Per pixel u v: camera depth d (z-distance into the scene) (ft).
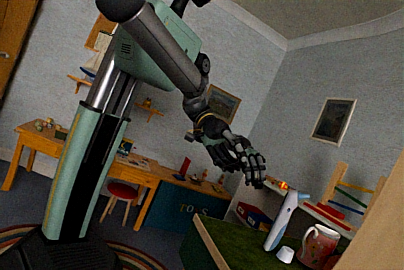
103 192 7.484
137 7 1.393
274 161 7.135
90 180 3.388
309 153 6.055
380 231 0.503
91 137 3.150
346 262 0.526
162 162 8.014
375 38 5.198
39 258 2.771
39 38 6.049
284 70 8.476
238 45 8.166
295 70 7.889
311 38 7.432
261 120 8.586
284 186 5.089
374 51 5.122
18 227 4.126
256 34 8.318
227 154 2.098
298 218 5.526
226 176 8.983
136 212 7.355
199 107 2.195
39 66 6.207
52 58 6.306
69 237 3.382
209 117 2.099
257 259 1.459
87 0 6.306
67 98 6.680
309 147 6.130
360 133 4.904
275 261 1.526
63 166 3.070
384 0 4.590
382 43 4.979
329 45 6.762
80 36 6.473
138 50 2.584
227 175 8.990
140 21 1.462
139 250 5.474
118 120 3.403
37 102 6.378
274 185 5.472
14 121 6.208
